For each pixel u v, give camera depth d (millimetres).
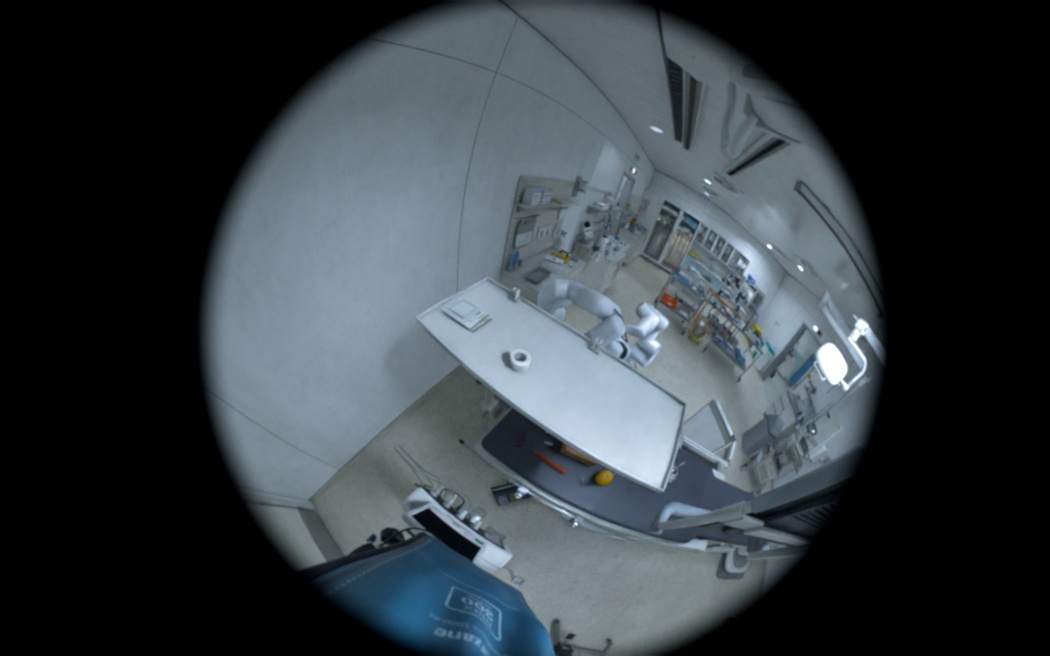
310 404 595
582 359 572
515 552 964
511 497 1315
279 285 296
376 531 674
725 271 4919
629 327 1039
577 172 1782
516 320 618
